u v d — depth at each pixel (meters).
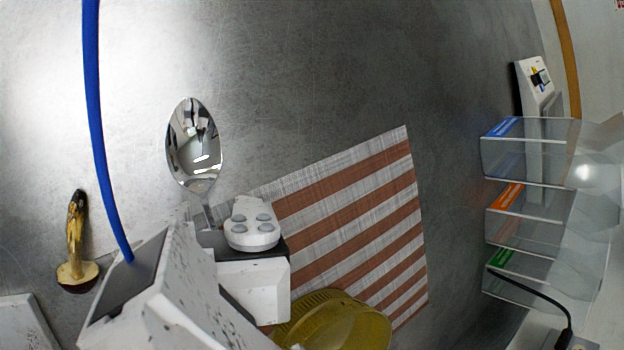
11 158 0.112
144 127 0.165
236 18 0.188
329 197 0.240
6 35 0.096
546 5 1.134
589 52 1.009
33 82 0.116
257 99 0.204
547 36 1.238
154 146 0.170
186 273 0.057
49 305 0.127
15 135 0.113
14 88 0.108
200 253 0.074
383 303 0.291
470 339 0.421
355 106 0.248
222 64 0.188
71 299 0.138
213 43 0.182
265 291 0.089
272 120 0.211
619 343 0.220
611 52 0.870
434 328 0.368
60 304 0.133
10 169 0.112
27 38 0.107
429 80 0.299
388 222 0.279
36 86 0.118
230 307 0.066
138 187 0.166
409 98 0.283
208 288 0.062
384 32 0.260
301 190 0.226
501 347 0.365
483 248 0.418
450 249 0.354
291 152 0.221
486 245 0.424
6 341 0.093
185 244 0.067
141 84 0.161
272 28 0.203
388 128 0.270
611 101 0.980
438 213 0.327
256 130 0.206
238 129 0.199
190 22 0.171
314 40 0.222
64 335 0.132
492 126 0.394
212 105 0.188
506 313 0.435
